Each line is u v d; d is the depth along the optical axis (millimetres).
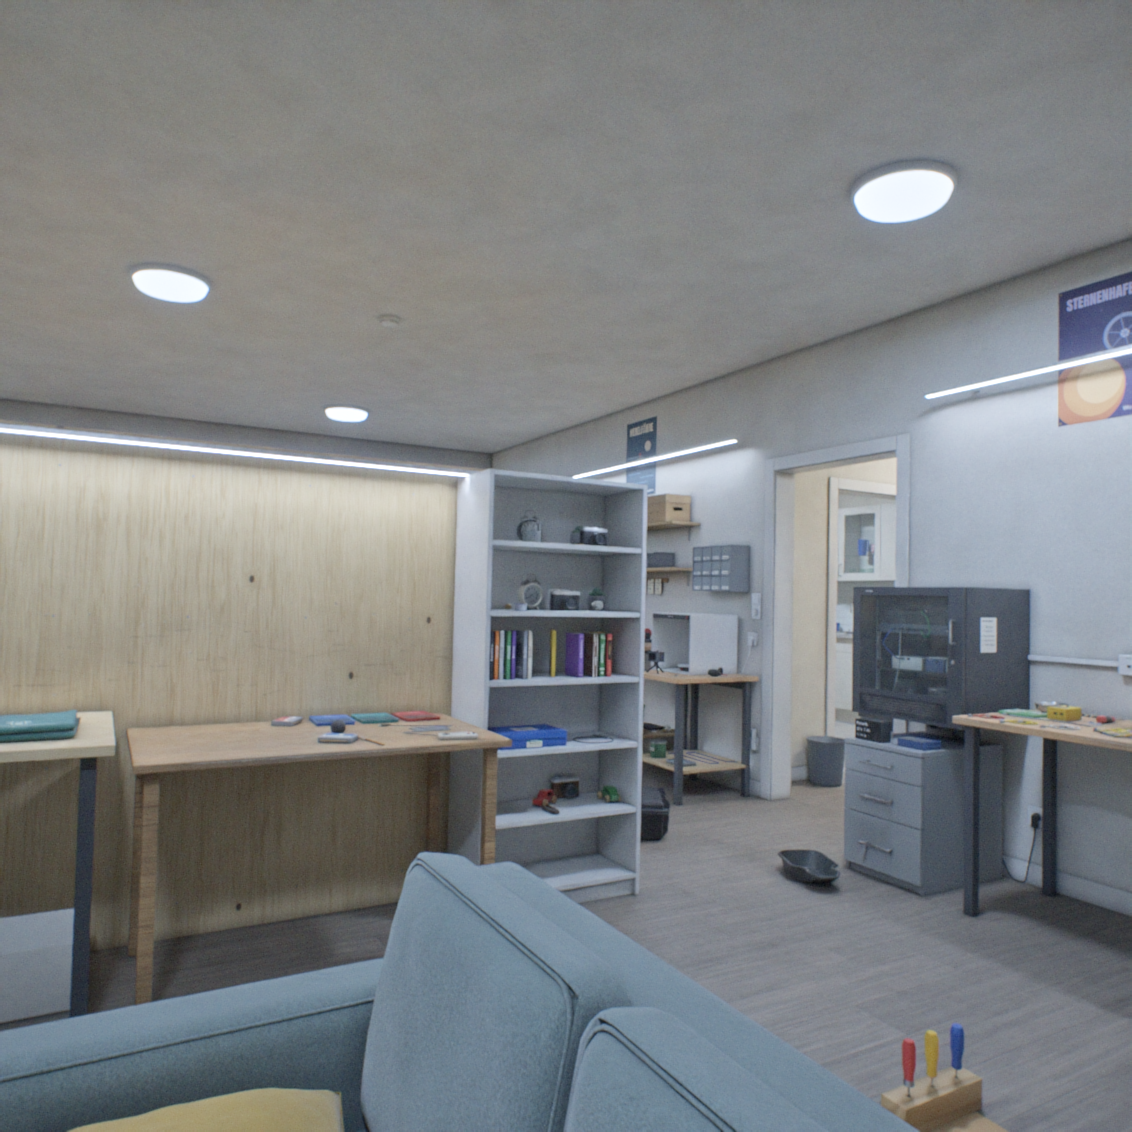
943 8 2156
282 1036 1244
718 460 5753
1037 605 3760
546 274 4003
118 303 4557
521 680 3266
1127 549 3438
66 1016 2389
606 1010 821
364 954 2844
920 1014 2518
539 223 3456
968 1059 2275
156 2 2202
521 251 3742
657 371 5667
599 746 3411
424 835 3391
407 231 3563
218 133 2830
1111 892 3430
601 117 2682
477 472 3380
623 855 3565
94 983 2591
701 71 2437
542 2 2169
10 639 2723
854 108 2601
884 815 3700
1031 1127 1984
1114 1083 2176
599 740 3521
